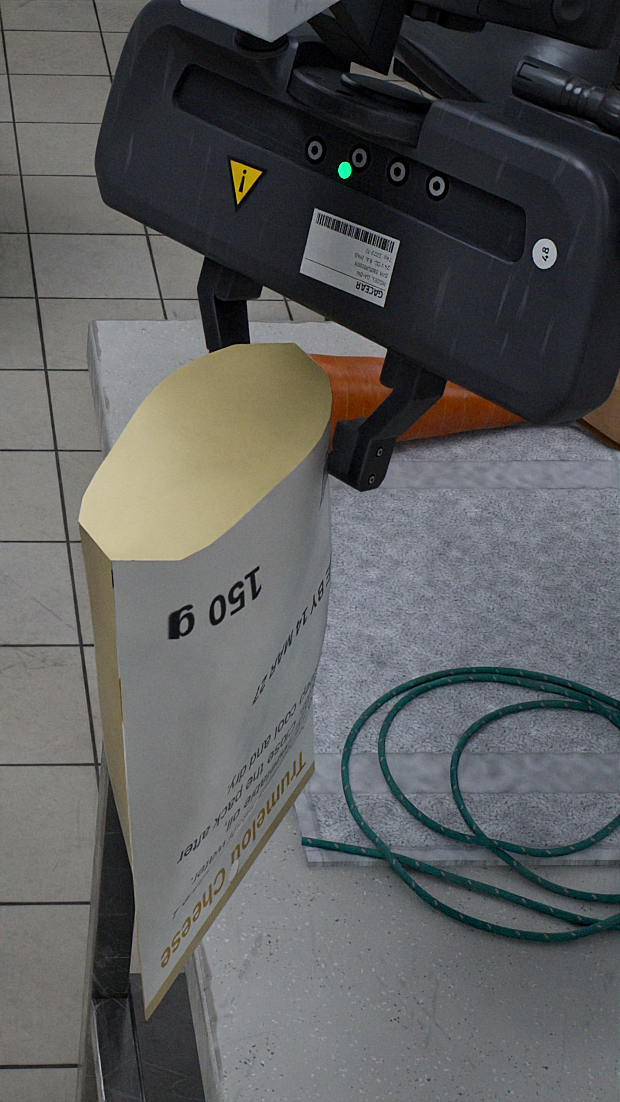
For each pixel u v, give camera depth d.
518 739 1.100
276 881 1.012
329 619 1.178
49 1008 2.019
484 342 0.617
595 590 1.211
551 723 1.112
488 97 2.517
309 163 0.657
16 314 3.123
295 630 0.681
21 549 2.634
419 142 0.626
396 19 0.619
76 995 2.034
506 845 1.022
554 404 0.604
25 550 2.633
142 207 0.702
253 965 0.966
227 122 0.678
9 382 2.963
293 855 1.027
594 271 0.592
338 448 0.667
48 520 2.689
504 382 0.613
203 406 0.661
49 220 3.378
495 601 1.198
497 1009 0.951
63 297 3.171
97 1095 1.771
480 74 2.525
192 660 0.631
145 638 0.624
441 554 1.234
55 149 3.597
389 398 0.650
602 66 2.598
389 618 1.181
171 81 0.689
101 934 1.673
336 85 0.645
